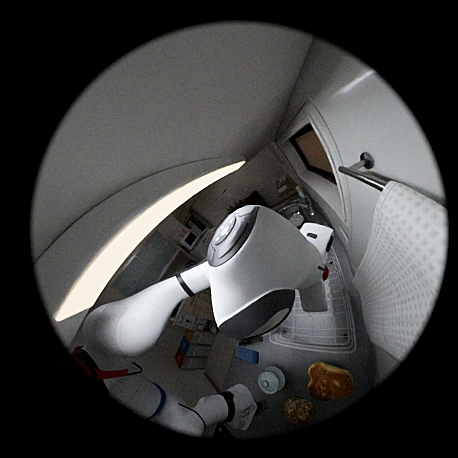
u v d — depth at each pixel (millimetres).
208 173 150
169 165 89
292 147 584
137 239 75
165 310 120
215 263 67
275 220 69
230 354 798
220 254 65
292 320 308
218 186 3049
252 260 58
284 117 187
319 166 452
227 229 83
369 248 70
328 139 107
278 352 227
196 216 4220
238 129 134
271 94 68
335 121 60
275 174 2317
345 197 179
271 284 71
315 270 98
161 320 102
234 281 65
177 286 152
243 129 147
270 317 64
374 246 58
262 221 63
